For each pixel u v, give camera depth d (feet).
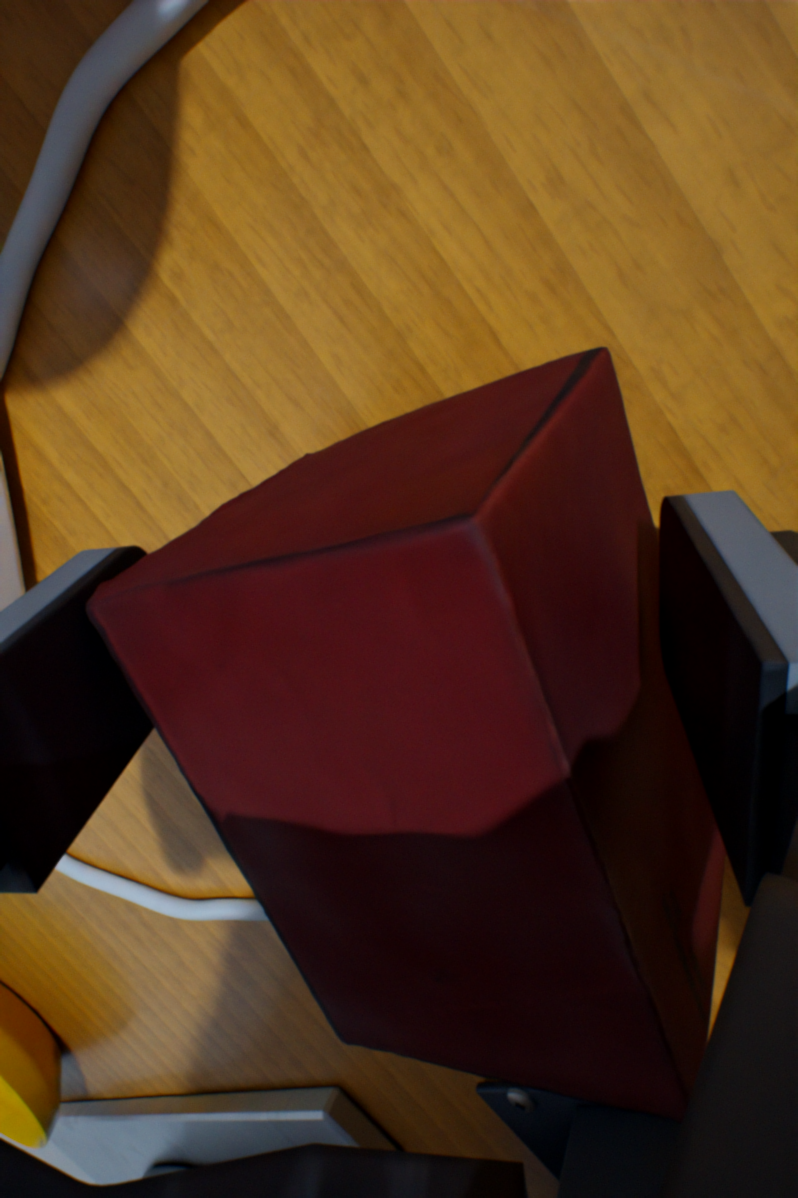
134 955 0.851
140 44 0.314
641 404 0.311
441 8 0.274
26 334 0.446
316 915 0.299
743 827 0.182
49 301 0.425
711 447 0.308
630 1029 0.250
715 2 0.240
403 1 0.278
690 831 0.309
